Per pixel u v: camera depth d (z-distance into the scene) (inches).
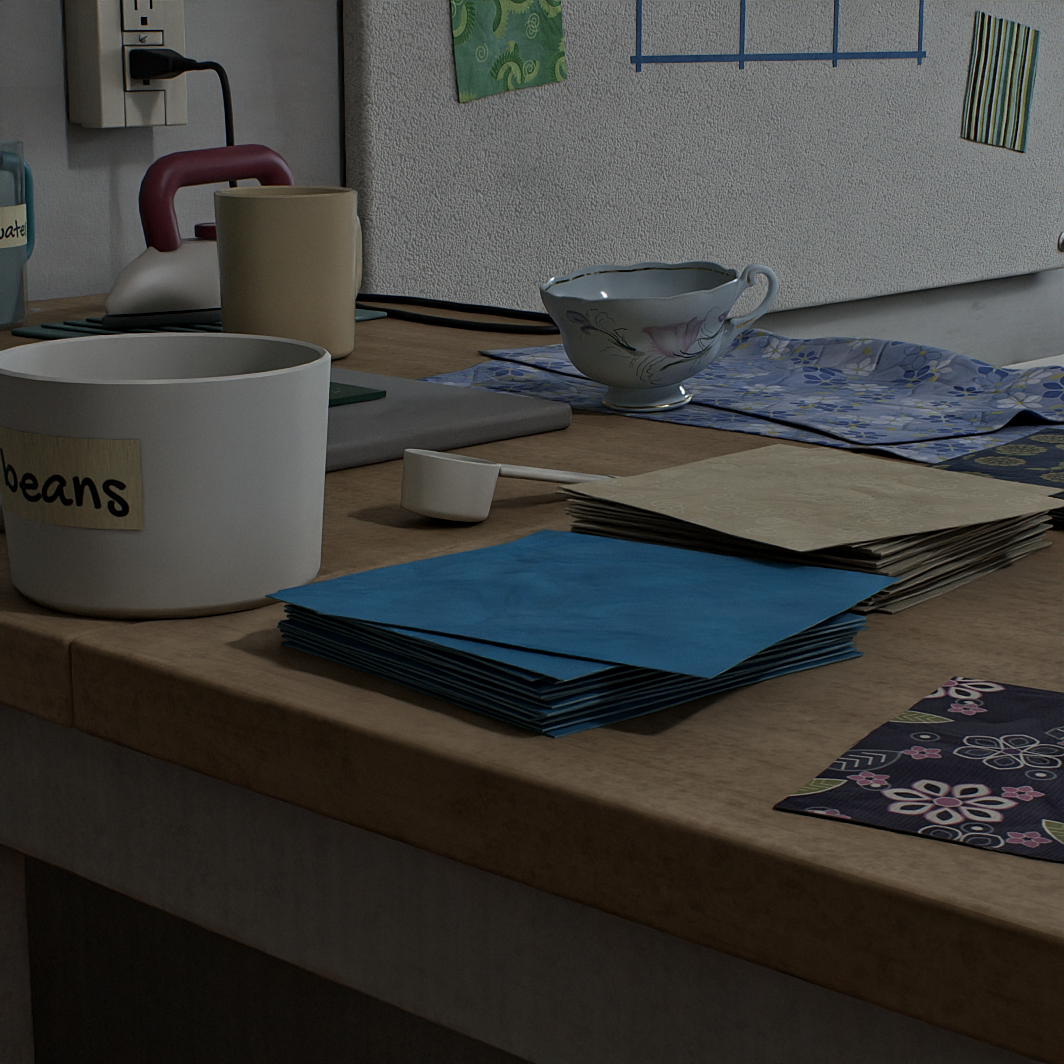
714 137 78.08
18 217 53.36
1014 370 44.91
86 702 26.84
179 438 26.95
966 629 27.24
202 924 28.32
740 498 30.13
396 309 57.62
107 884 29.60
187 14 62.41
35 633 27.36
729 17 77.71
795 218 82.18
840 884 19.56
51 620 27.65
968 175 90.16
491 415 39.30
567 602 25.65
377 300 59.04
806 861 19.82
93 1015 49.38
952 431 39.88
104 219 61.40
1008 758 22.35
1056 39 93.50
